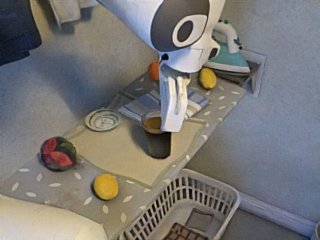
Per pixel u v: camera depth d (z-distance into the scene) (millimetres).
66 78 928
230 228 1740
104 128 813
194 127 851
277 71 1123
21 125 860
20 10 649
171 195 1689
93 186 706
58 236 325
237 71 1030
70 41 888
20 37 674
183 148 799
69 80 941
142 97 885
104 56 1027
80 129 820
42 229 325
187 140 818
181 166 768
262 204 1713
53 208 358
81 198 684
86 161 751
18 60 730
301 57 1049
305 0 923
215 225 1741
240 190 1726
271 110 1255
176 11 391
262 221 1782
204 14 425
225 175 1690
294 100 1176
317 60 1032
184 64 526
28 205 353
